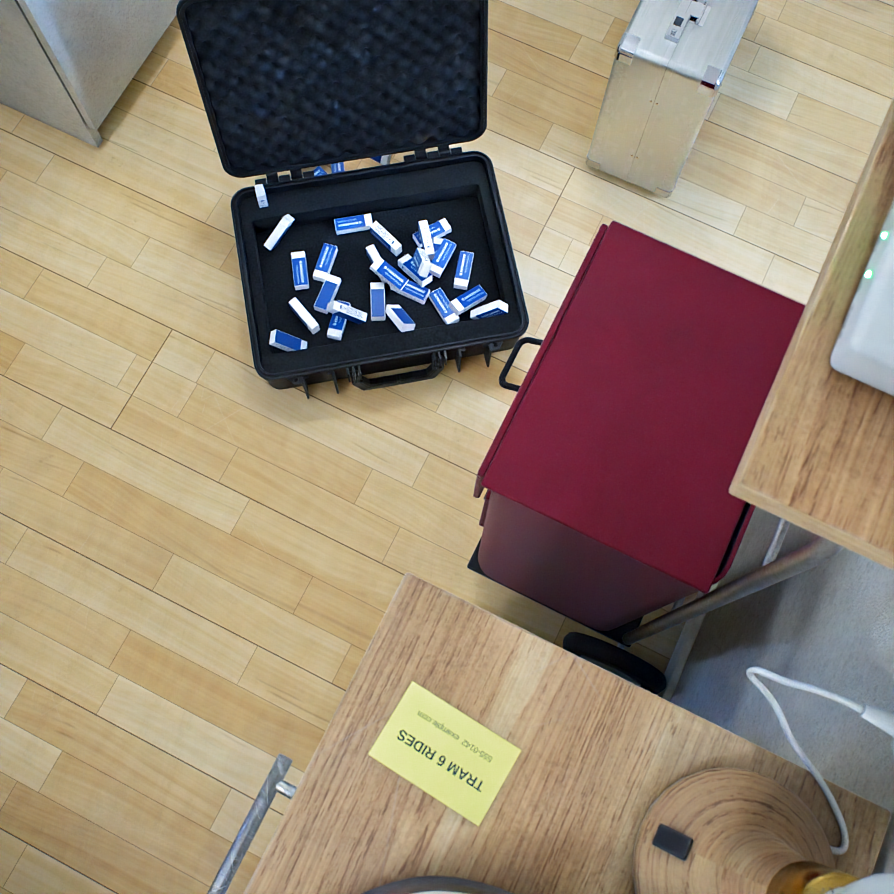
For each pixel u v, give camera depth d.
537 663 0.673
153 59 1.895
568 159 1.847
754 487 0.463
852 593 0.960
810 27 1.940
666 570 0.954
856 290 0.493
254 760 1.533
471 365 1.726
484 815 0.643
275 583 1.612
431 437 1.687
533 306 1.760
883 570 0.909
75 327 1.735
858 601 0.934
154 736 1.541
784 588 1.195
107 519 1.638
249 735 1.544
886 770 0.721
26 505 1.643
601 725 0.662
